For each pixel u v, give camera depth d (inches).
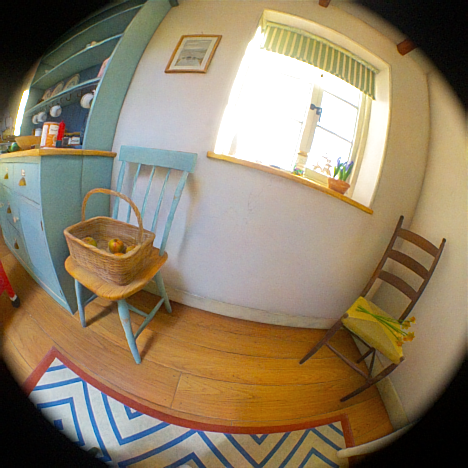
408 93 15.10
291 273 34.37
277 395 20.52
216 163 27.66
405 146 21.32
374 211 27.99
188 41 17.42
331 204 28.58
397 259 24.69
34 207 13.37
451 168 12.92
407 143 20.89
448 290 12.46
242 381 23.00
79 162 18.72
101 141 22.79
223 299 38.07
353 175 32.81
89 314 24.48
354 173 32.58
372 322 21.21
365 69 18.74
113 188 30.18
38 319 14.83
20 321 10.75
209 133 25.75
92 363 15.75
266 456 8.45
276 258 33.31
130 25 9.30
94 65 17.15
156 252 27.52
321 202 28.65
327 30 13.51
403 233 23.95
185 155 23.74
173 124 25.24
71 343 16.37
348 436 8.90
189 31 16.31
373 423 9.43
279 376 24.85
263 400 19.39
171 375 20.81
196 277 36.30
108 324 24.98
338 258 32.47
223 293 37.39
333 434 10.45
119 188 25.86
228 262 34.35
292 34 18.08
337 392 19.96
